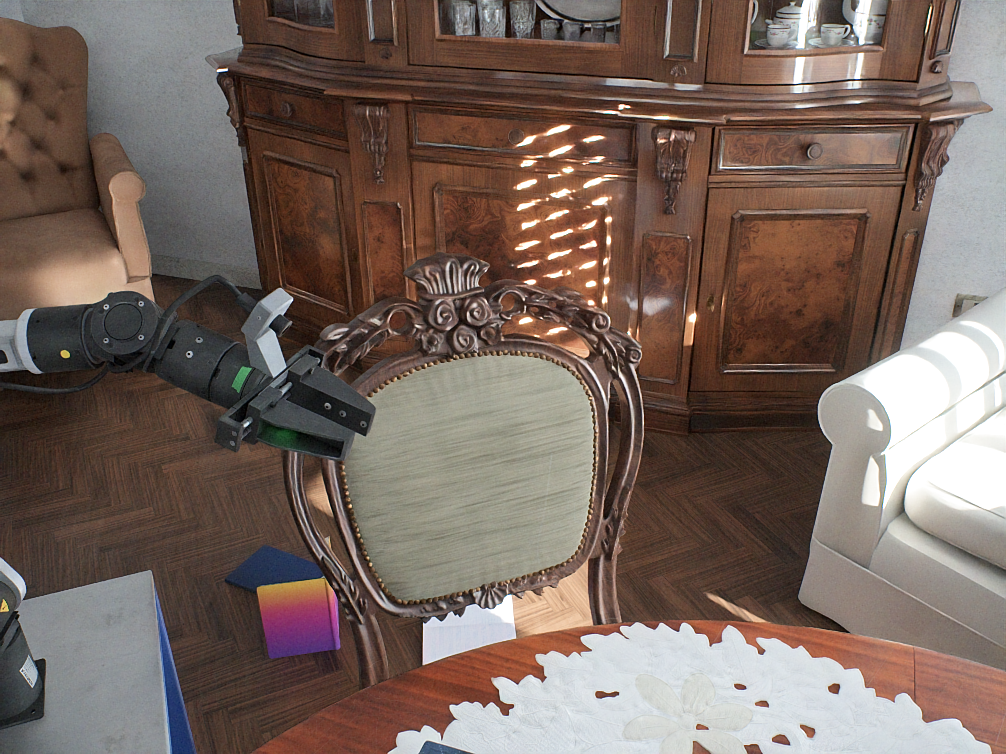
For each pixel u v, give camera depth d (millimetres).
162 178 3821
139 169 3839
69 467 2793
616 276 2760
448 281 1323
